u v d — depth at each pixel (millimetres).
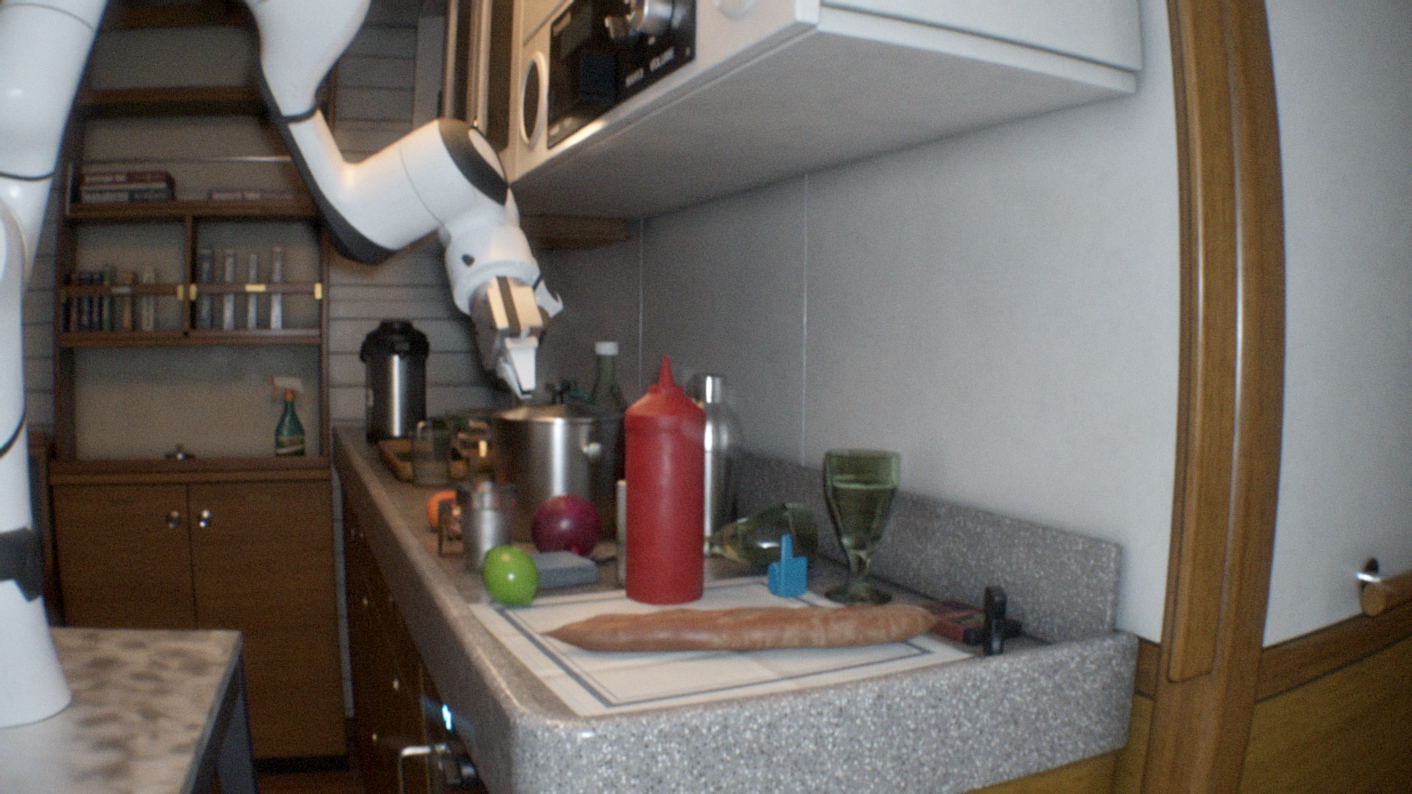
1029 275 915
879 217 1144
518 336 987
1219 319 664
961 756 719
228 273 2525
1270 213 689
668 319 1744
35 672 635
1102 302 829
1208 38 651
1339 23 746
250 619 2489
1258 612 712
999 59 712
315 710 2565
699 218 1615
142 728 651
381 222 984
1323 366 739
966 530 983
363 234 987
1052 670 747
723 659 842
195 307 2616
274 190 2545
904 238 1100
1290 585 740
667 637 837
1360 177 757
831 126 978
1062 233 871
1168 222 755
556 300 1097
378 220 983
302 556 2536
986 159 965
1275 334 697
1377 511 793
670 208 1670
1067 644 768
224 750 885
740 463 1254
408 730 1360
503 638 887
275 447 2664
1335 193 739
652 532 1007
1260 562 707
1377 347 777
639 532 1013
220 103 2476
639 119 972
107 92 2310
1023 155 914
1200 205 652
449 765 877
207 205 2449
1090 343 844
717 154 1152
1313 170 725
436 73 2566
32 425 2483
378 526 1410
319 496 2545
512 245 1030
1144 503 787
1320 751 792
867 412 1177
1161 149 756
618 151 1136
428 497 1643
